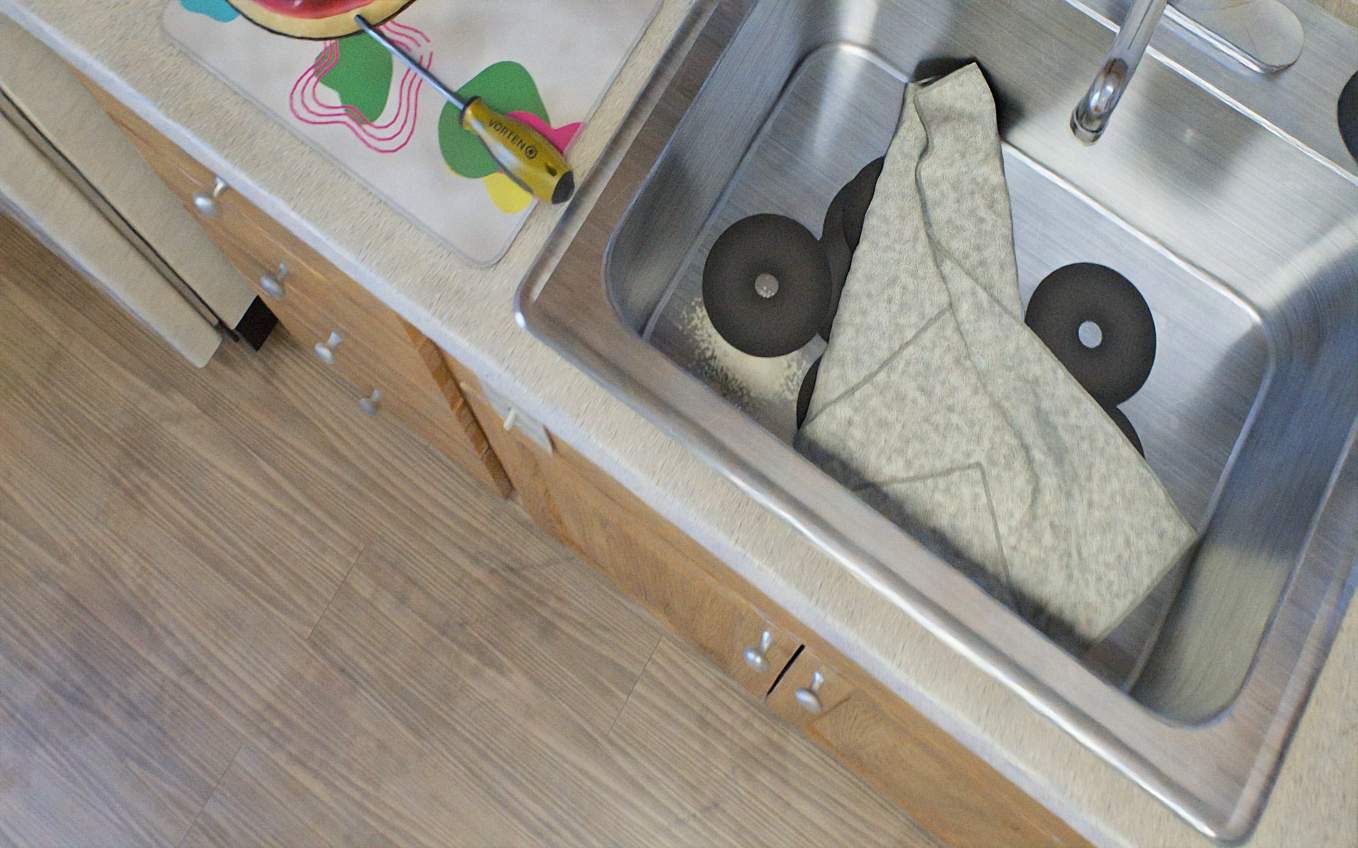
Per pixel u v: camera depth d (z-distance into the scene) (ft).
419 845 5.499
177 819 5.530
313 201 3.019
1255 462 3.340
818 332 3.580
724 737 5.614
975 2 3.372
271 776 5.576
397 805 5.543
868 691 3.383
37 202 4.148
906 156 3.656
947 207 3.628
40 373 6.068
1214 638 2.992
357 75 3.102
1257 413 3.514
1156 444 3.505
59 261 6.219
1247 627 2.846
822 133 3.757
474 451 4.794
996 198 3.651
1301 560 2.783
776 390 3.550
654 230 3.257
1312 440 3.049
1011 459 3.455
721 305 3.605
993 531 3.399
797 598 2.772
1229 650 2.874
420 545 5.843
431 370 3.901
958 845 4.983
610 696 5.662
